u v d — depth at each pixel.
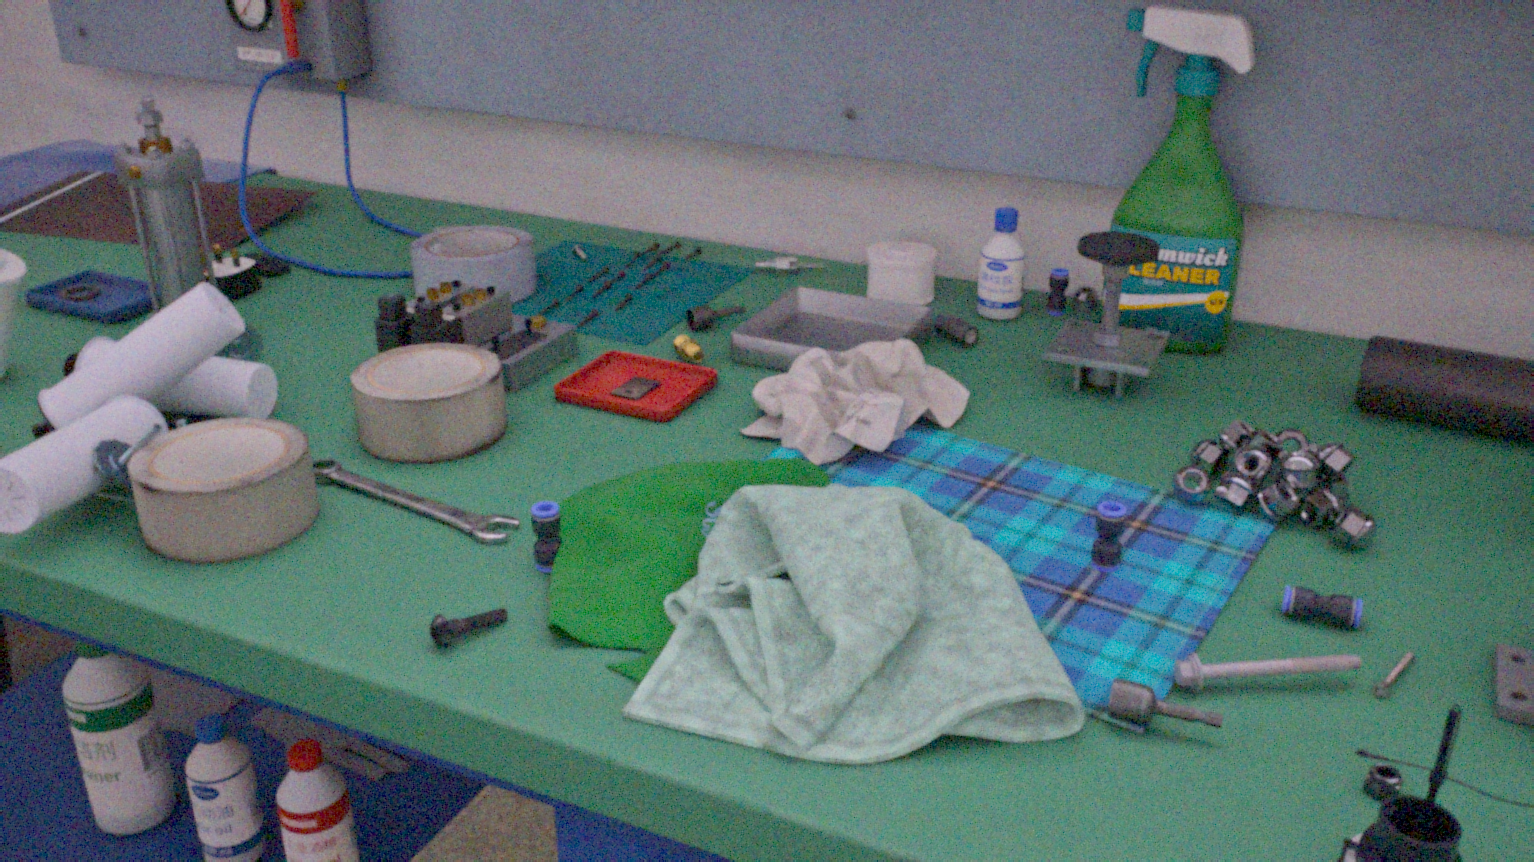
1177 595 0.773
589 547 0.805
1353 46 1.045
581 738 0.658
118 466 0.838
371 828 1.519
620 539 0.791
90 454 0.833
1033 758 0.646
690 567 0.771
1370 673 0.710
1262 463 0.853
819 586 0.683
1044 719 0.667
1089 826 0.604
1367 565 0.809
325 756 1.627
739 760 0.644
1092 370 1.038
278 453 0.864
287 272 1.287
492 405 0.943
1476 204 1.050
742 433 0.972
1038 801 0.619
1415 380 0.967
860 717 0.657
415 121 1.524
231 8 1.433
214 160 1.673
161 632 0.767
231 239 1.372
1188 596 0.772
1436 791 0.558
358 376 0.941
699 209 1.407
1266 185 1.111
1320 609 0.747
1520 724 0.672
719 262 1.326
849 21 1.211
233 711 1.711
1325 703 0.687
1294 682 0.703
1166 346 1.113
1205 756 0.648
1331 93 1.064
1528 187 1.030
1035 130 1.176
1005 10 1.148
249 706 1.721
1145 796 0.622
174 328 0.915
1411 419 0.999
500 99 1.408
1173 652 0.722
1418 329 1.146
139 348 0.914
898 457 0.932
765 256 1.344
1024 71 1.161
